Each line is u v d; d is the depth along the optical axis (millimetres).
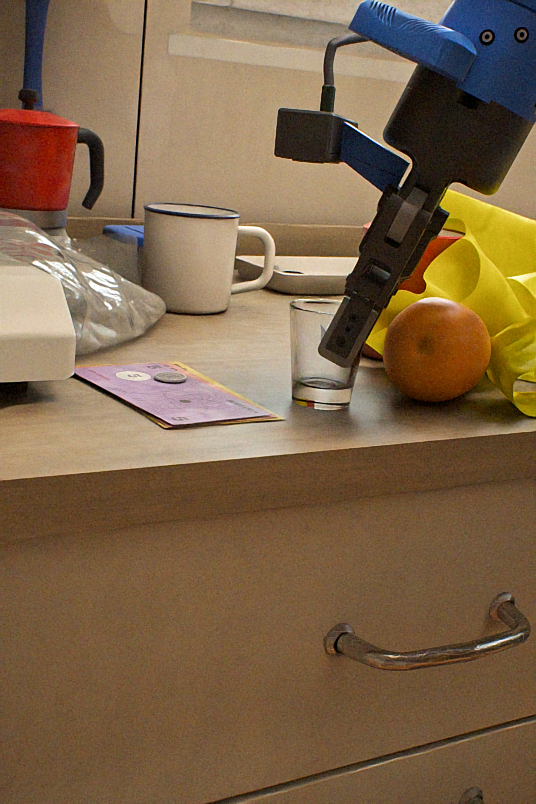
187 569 587
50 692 564
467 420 682
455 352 679
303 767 670
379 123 1274
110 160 1120
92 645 570
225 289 937
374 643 672
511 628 699
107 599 567
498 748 760
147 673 592
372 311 638
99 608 566
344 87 1237
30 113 913
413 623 685
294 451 587
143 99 1121
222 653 614
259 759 650
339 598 648
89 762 588
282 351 823
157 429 602
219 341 836
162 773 616
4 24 1032
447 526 677
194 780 629
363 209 1294
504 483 693
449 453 641
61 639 559
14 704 555
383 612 669
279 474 582
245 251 1198
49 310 628
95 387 674
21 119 899
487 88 596
